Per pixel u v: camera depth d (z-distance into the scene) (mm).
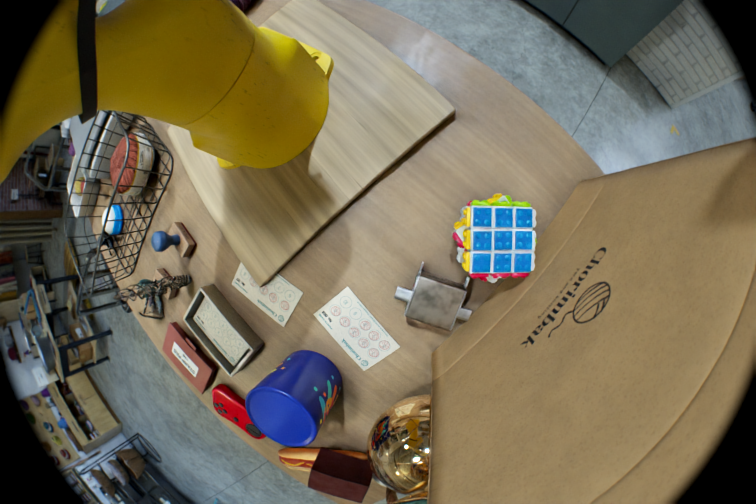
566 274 186
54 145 1649
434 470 128
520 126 288
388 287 319
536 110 283
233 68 161
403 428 222
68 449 811
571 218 244
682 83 691
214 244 351
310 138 305
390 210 315
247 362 350
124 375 1658
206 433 1495
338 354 332
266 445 362
